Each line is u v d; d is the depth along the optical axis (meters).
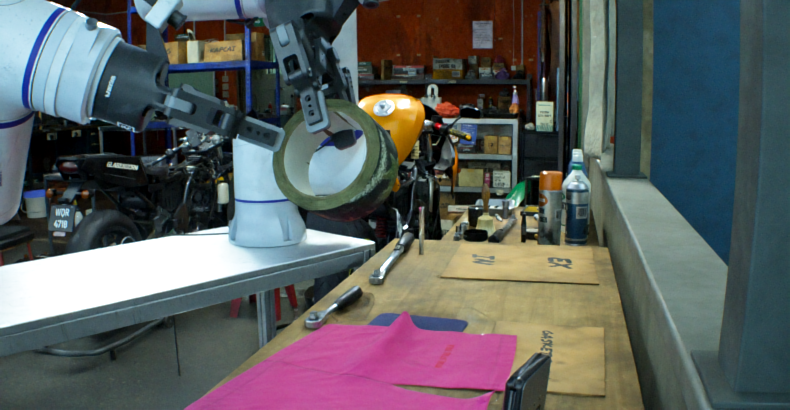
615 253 1.824
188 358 3.034
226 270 1.426
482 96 8.351
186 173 3.835
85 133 8.543
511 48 8.333
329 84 0.731
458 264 1.535
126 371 2.857
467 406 0.819
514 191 5.226
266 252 1.592
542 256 1.603
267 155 1.621
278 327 3.431
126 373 2.836
